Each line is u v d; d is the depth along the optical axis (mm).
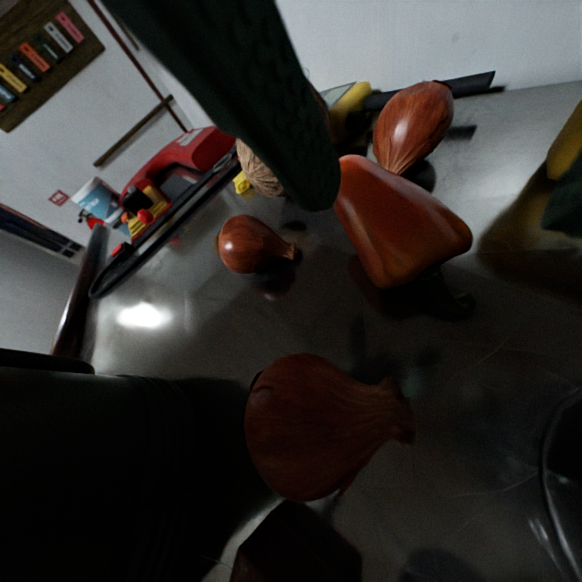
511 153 119
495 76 146
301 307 132
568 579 51
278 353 123
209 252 230
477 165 125
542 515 57
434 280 87
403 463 75
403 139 125
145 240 366
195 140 405
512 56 135
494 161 121
